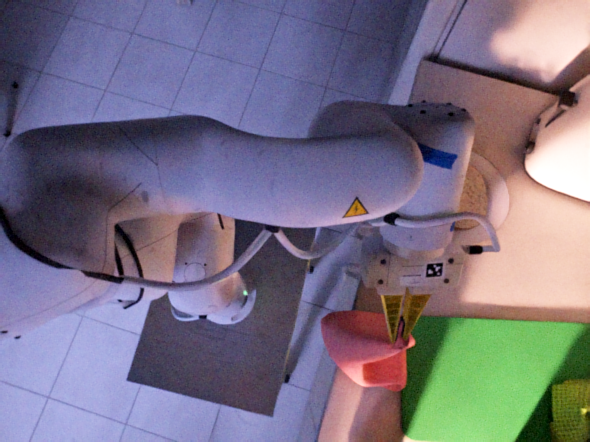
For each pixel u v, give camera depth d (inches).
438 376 30.00
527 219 32.99
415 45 36.57
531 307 31.38
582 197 32.55
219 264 25.41
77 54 76.66
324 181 12.74
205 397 34.76
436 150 15.25
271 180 12.75
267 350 35.67
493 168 33.25
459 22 32.83
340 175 12.76
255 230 38.14
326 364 46.74
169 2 79.44
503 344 30.55
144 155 13.33
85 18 78.48
